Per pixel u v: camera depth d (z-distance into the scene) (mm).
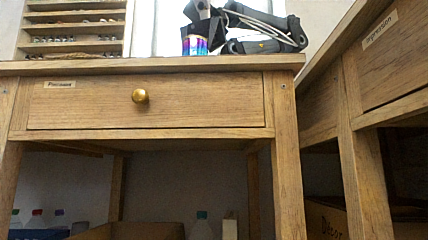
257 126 443
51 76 487
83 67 455
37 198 1048
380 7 291
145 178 1044
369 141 370
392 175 937
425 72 234
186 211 1005
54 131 462
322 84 483
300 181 416
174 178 1038
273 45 704
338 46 380
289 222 402
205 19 567
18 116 473
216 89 462
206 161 1047
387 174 965
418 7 241
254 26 676
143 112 459
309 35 1159
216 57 445
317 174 1012
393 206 581
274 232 970
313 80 518
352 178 370
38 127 463
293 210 406
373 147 367
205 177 1032
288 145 431
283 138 435
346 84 388
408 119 323
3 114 473
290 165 423
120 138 452
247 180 981
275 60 438
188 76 472
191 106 457
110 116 461
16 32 1248
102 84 477
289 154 428
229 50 622
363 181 357
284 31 749
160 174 1045
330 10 1184
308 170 1017
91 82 479
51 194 1049
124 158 1006
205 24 573
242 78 465
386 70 290
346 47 383
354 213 365
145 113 459
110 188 1042
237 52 631
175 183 1033
